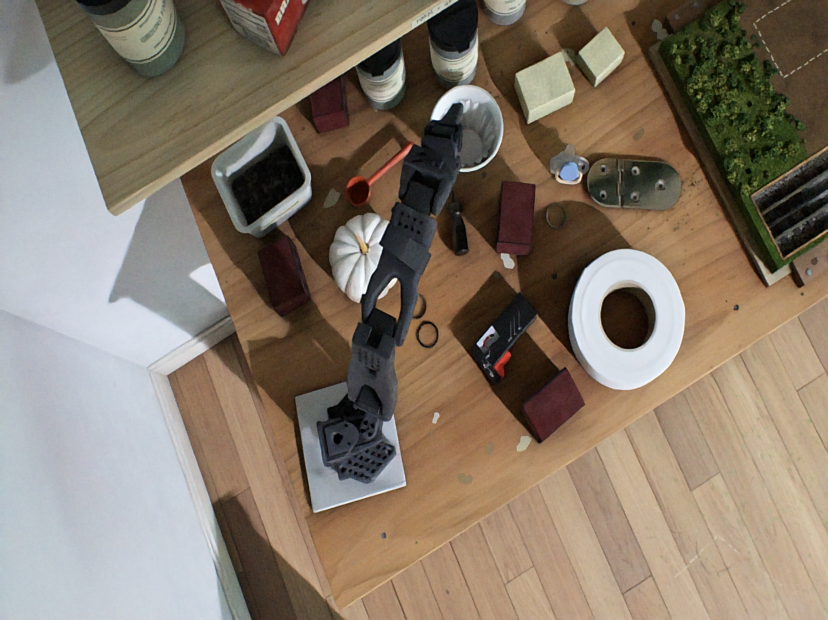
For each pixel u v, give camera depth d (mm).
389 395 991
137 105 846
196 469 2066
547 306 1177
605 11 1245
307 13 847
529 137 1222
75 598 1281
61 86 1040
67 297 1520
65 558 1300
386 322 953
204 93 842
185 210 1486
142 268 1586
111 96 850
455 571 1996
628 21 1239
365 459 1136
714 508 1969
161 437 1953
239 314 1215
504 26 1255
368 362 952
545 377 1161
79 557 1345
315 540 1151
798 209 1142
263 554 2042
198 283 1792
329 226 1226
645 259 1122
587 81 1229
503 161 1219
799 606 1915
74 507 1396
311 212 1232
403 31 847
